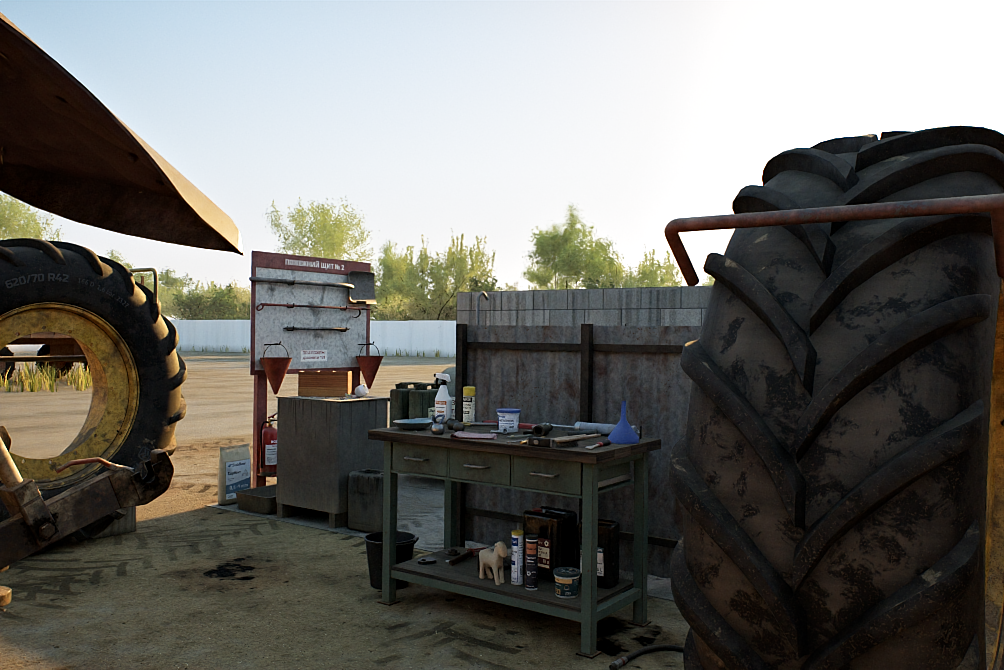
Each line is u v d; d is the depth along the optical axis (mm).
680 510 4372
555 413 4831
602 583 3866
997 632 2491
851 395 1708
